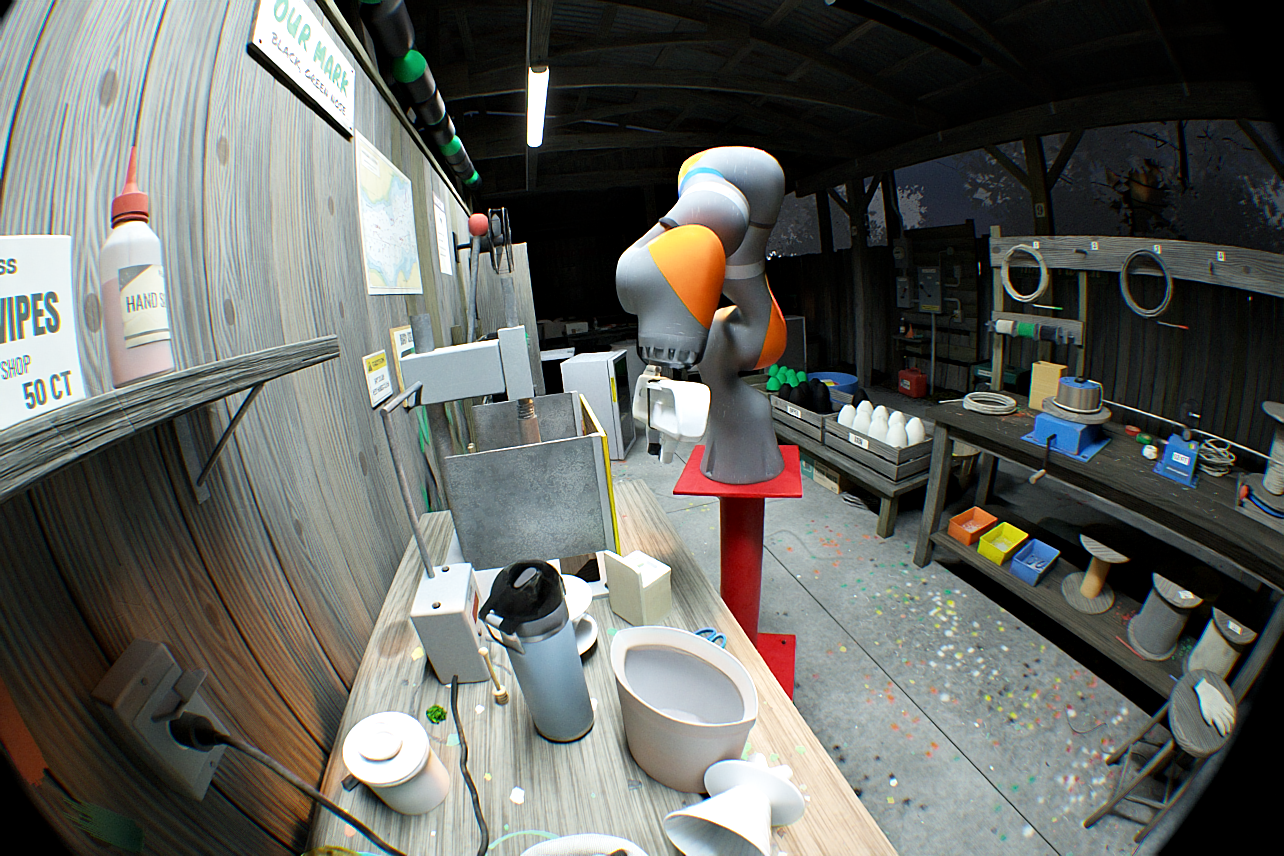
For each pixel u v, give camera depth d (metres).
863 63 2.602
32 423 0.060
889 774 0.790
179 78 0.249
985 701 0.877
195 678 0.164
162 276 0.204
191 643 0.249
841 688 1.188
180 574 0.269
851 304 5.715
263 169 0.493
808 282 6.673
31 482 0.055
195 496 0.320
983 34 1.598
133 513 0.225
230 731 0.243
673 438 0.611
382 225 1.116
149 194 0.254
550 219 7.829
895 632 1.363
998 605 1.266
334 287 0.786
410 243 1.428
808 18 2.234
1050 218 2.054
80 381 0.108
